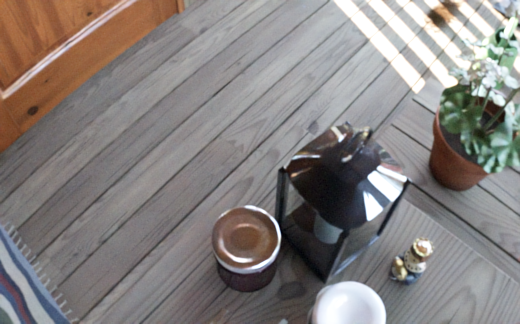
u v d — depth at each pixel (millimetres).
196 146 1581
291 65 1761
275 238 531
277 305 586
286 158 693
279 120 1635
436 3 1966
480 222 880
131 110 1655
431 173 935
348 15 1906
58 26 1451
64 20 1457
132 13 1694
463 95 716
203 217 646
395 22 1893
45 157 1557
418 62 1782
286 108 1660
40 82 1527
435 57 1799
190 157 1560
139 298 588
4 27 1273
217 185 1514
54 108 1663
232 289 596
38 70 1489
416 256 538
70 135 1603
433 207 898
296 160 503
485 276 600
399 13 1924
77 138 1597
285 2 1949
